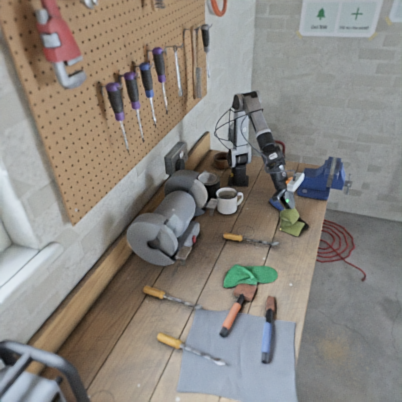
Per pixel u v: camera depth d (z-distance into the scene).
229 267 1.278
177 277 1.248
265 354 0.998
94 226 1.137
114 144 1.111
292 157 2.828
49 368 1.012
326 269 2.463
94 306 1.164
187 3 1.396
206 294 1.187
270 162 1.318
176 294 1.190
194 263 1.297
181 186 1.379
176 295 1.187
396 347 2.021
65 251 1.032
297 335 1.064
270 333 1.050
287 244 1.362
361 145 2.596
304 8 2.249
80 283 1.109
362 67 2.321
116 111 1.014
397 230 2.754
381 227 2.784
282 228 1.427
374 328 2.110
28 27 0.762
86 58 0.931
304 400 1.809
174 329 1.089
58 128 0.883
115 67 1.048
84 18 0.903
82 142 0.972
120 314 1.137
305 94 2.526
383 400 1.810
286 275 1.243
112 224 1.232
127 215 1.314
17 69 0.759
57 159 0.899
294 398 0.929
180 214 1.253
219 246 1.362
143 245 1.213
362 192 2.799
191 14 1.444
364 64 2.308
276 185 1.362
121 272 1.274
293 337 1.058
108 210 1.193
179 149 1.543
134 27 1.101
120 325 1.106
